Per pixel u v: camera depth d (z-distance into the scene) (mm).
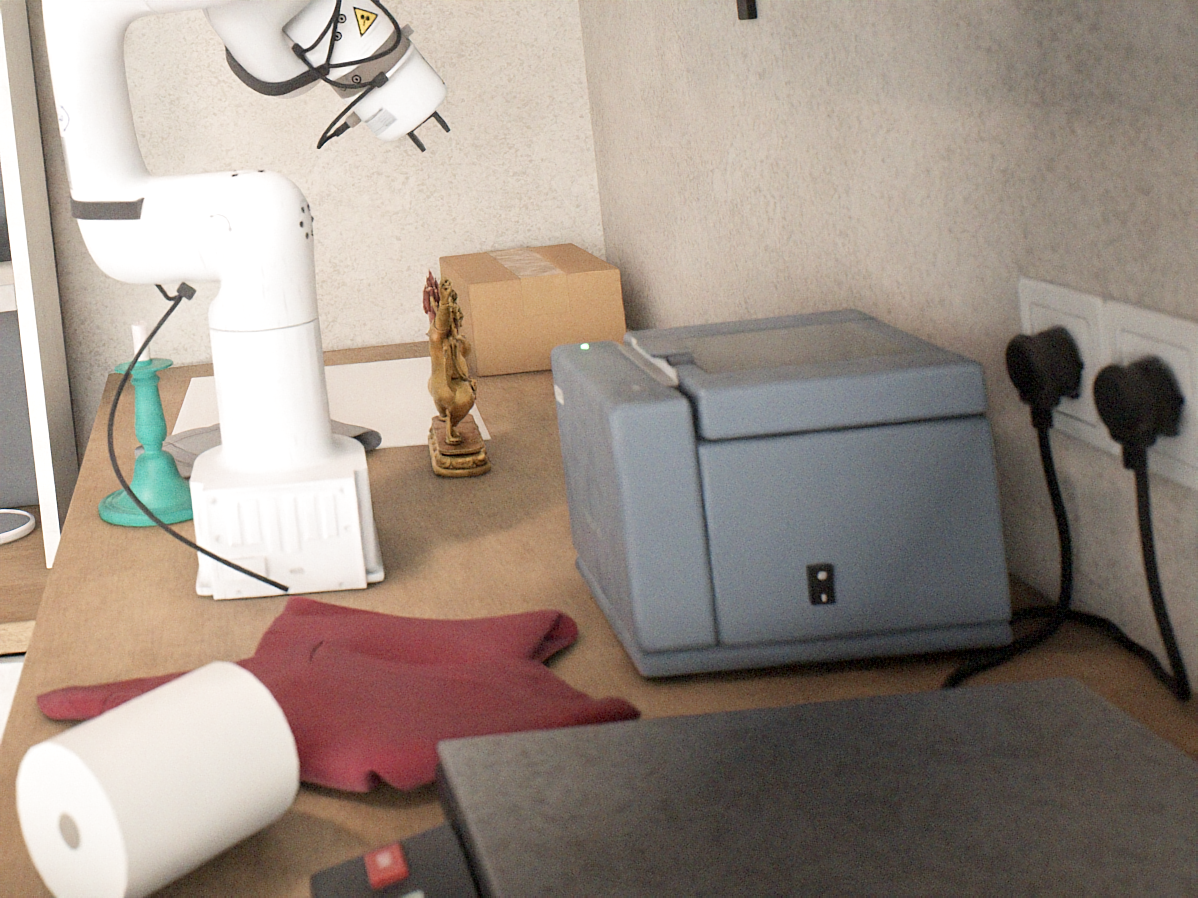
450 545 1121
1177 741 730
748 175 1354
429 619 970
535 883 595
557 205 1894
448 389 1308
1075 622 873
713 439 845
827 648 842
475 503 1213
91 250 1152
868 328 947
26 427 1886
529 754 700
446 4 1894
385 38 1295
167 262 1121
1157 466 778
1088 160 825
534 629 900
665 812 636
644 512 847
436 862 643
